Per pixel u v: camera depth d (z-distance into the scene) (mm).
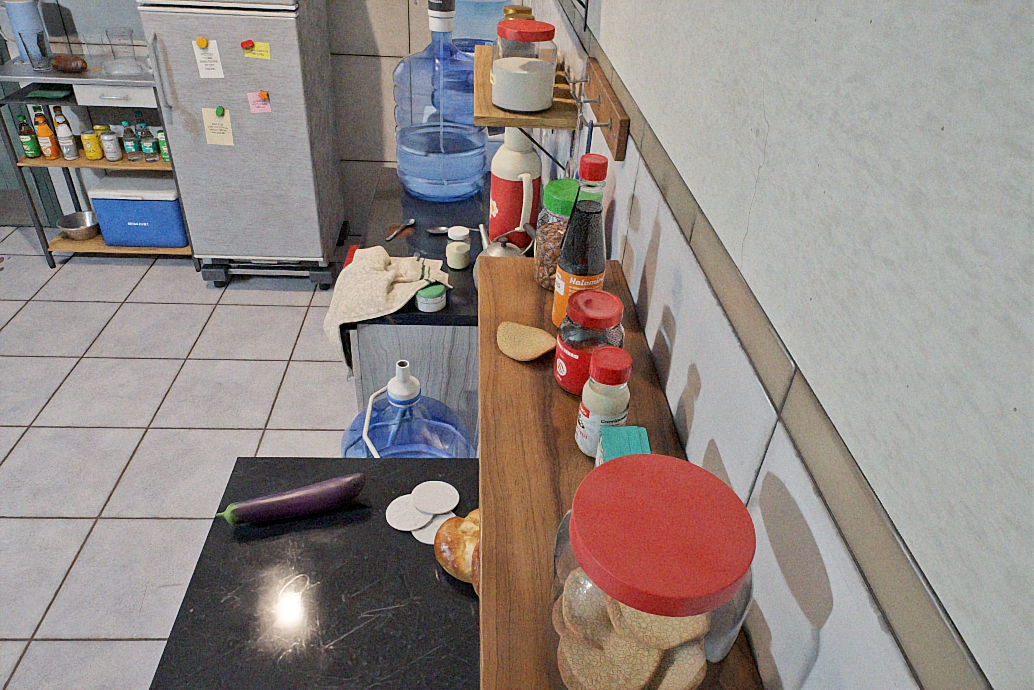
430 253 1801
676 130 730
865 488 373
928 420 322
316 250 2993
